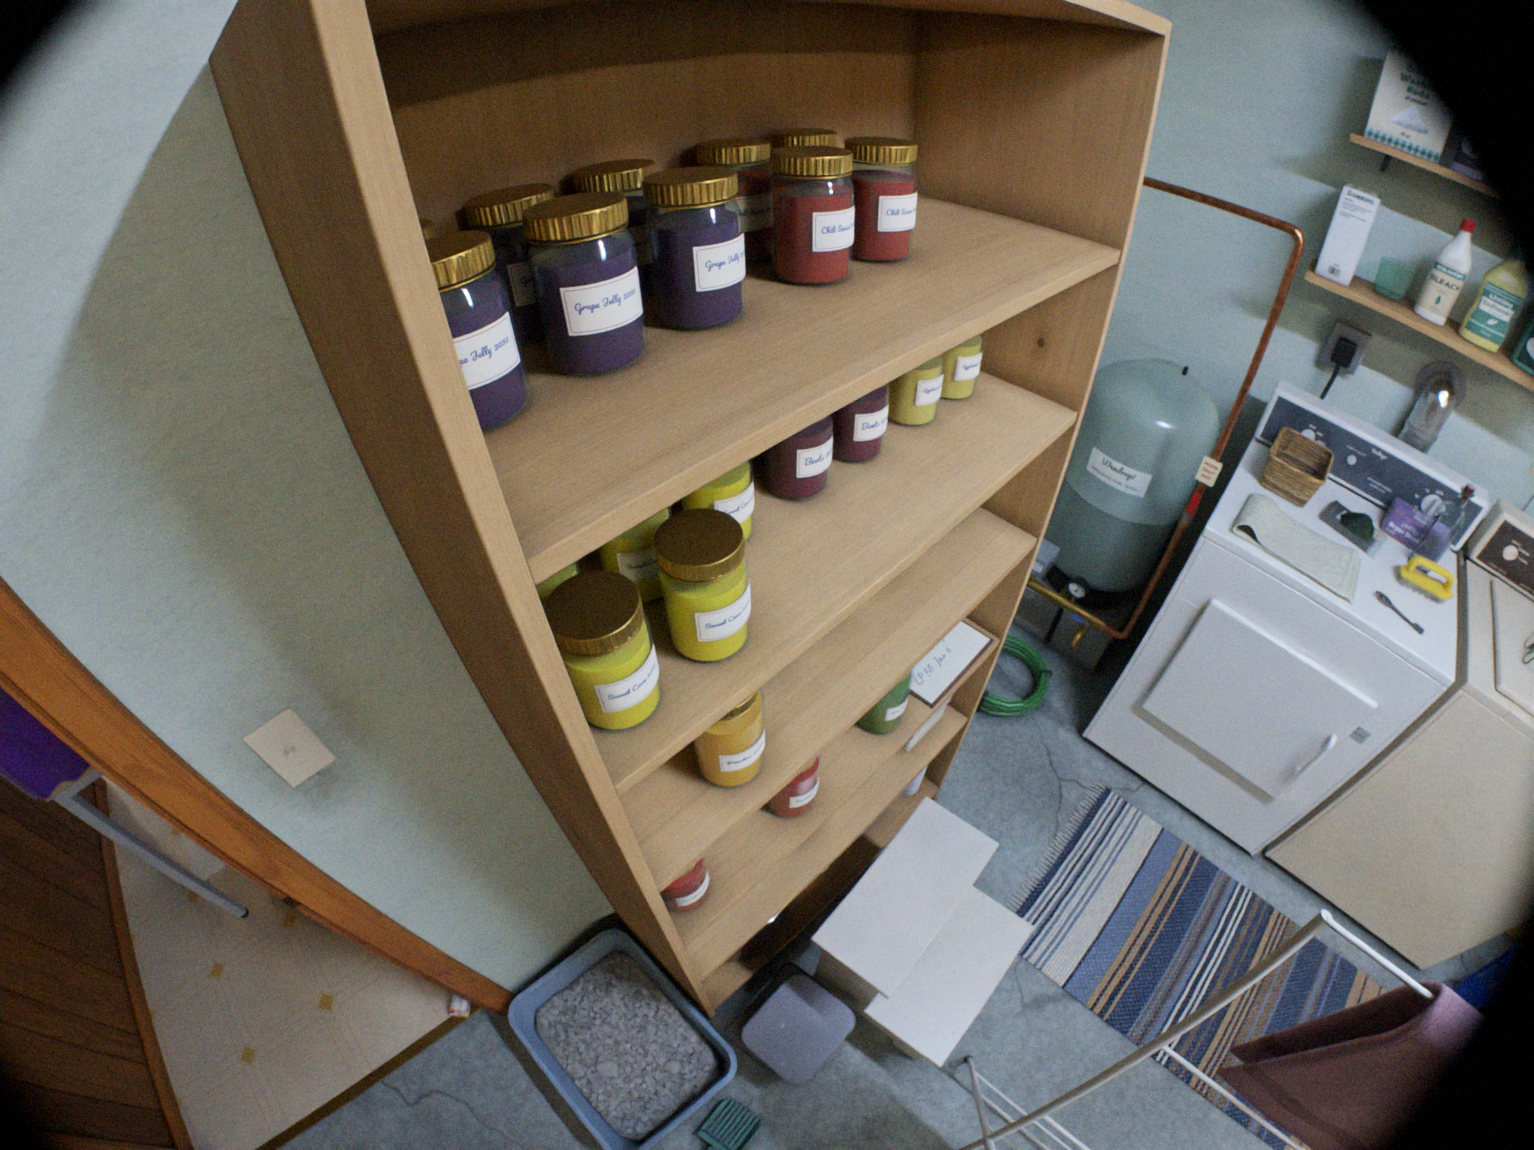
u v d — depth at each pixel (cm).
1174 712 155.8
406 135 44.4
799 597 67.2
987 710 201.6
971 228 75.8
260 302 44.6
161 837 181.0
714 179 44.9
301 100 19.1
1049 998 140.6
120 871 170.6
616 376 48.8
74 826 160.8
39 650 41.5
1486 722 88.4
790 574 69.6
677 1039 136.6
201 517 49.7
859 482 80.1
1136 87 57.5
